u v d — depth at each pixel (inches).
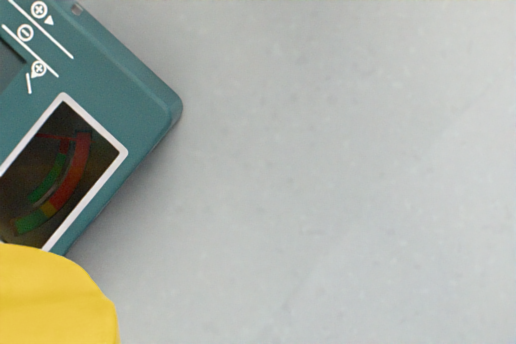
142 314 13.48
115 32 13.16
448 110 13.11
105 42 12.53
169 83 13.19
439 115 13.12
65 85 12.36
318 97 13.15
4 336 9.36
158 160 13.29
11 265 10.31
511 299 13.30
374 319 13.39
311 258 13.34
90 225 13.40
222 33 13.11
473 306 13.33
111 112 12.37
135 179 13.32
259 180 13.27
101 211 13.29
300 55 13.10
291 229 13.31
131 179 13.32
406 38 13.04
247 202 13.30
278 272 13.37
